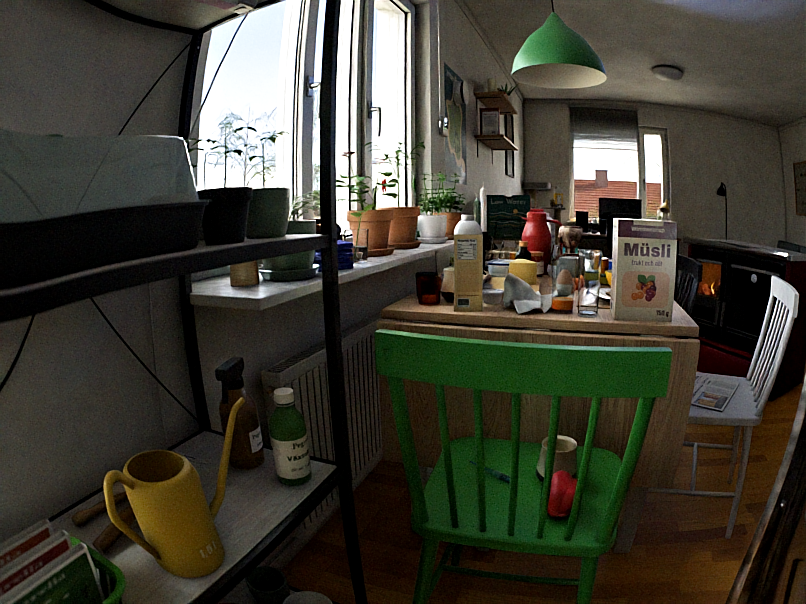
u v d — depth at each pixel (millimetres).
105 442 646
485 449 1071
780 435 1679
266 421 1162
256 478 734
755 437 1738
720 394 1260
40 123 468
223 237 562
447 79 2554
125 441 701
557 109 5699
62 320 562
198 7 622
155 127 740
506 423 1151
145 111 702
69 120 514
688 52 3052
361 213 1418
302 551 1268
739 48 2531
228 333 1018
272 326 1184
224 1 581
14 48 441
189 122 793
